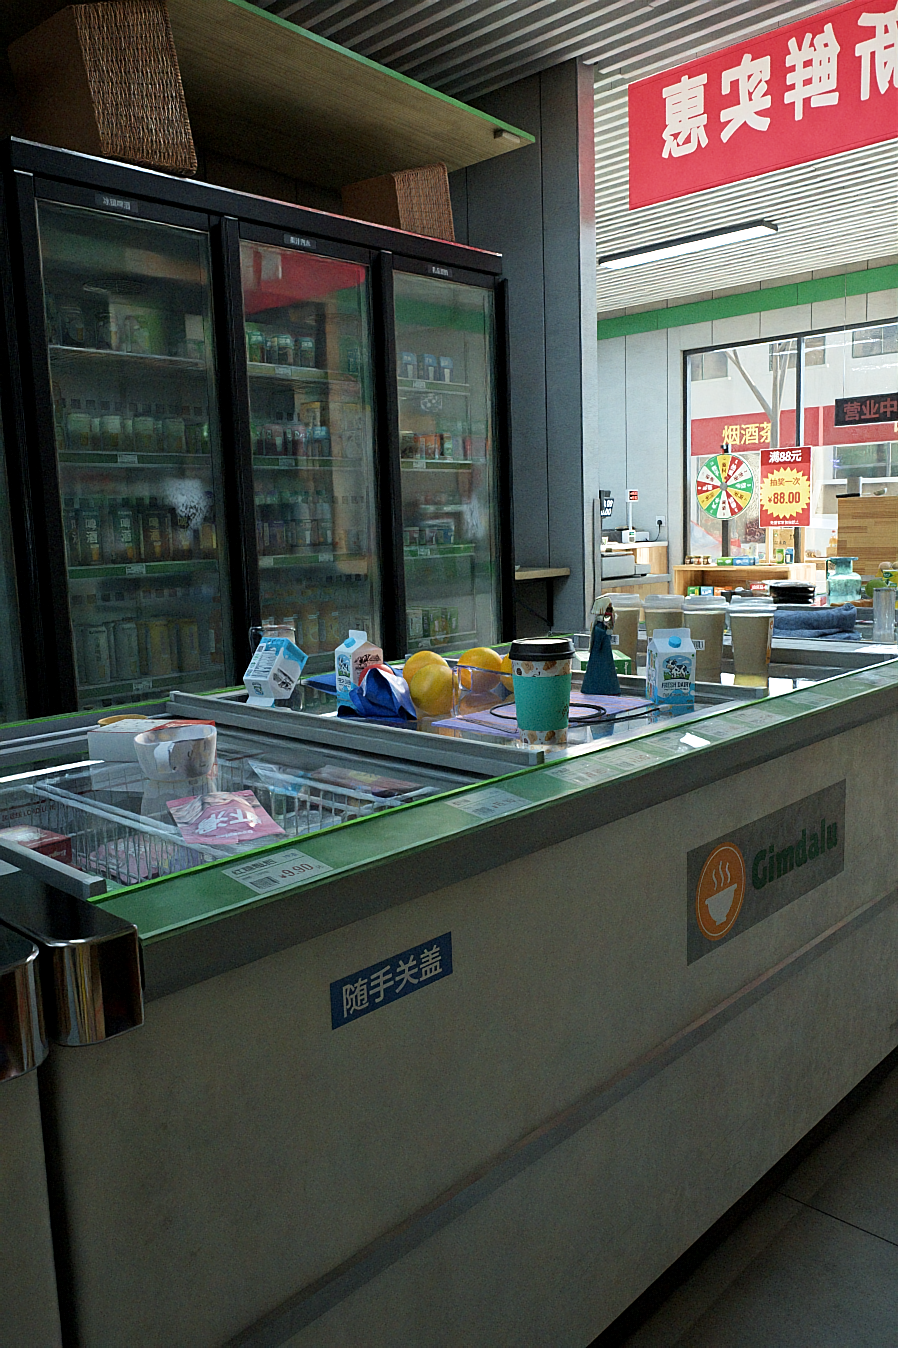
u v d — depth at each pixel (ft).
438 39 12.716
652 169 13.622
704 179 13.137
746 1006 5.033
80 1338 2.650
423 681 5.166
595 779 3.961
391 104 11.065
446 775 4.356
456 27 12.196
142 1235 2.731
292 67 10.253
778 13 12.122
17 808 5.199
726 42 12.921
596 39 12.701
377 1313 3.388
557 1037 3.987
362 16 11.885
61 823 5.381
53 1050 2.542
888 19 11.423
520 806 3.630
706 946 4.763
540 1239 4.005
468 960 3.582
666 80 13.330
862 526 16.741
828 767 5.566
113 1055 2.631
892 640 11.748
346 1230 3.261
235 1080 2.910
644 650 8.040
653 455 29.009
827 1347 4.663
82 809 4.708
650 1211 4.580
